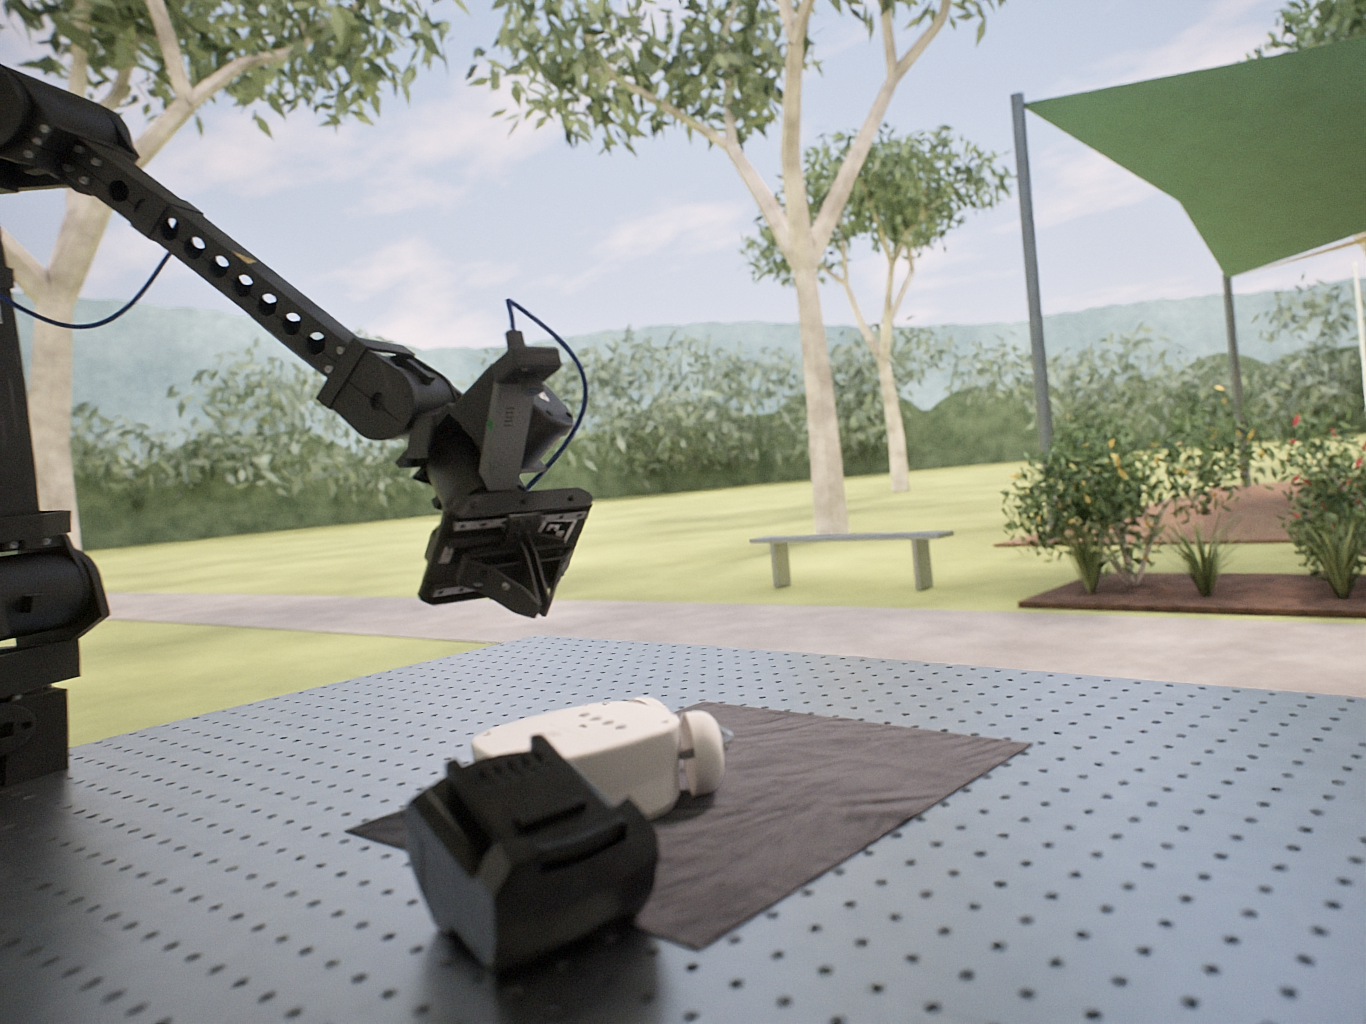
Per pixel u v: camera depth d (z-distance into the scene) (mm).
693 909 455
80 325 838
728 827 553
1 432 852
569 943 427
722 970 400
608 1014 376
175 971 460
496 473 723
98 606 885
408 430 762
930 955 397
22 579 837
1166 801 538
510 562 714
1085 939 399
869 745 683
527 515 703
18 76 812
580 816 442
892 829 529
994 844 500
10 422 859
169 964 468
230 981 441
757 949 414
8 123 806
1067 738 664
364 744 828
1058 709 737
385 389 754
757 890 469
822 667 954
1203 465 6434
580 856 418
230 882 553
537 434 741
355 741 842
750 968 399
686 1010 373
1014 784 584
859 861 493
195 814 685
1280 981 362
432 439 743
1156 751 623
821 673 928
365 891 517
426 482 785
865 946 408
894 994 371
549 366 686
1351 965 371
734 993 382
